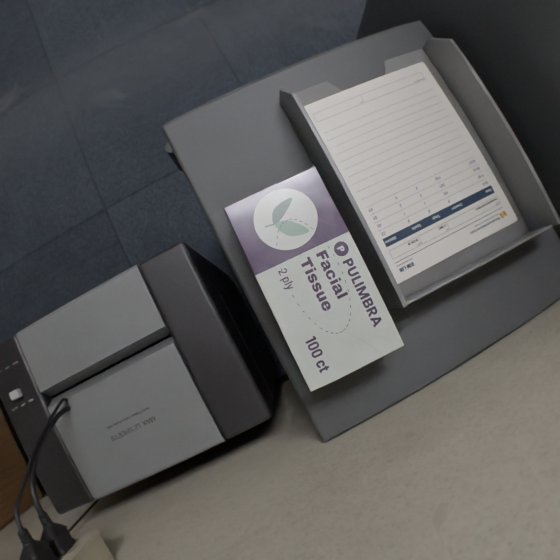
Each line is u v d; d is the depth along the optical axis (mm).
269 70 1232
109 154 1207
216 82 1228
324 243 406
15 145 1213
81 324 543
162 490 601
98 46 1246
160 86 1228
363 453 395
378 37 520
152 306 546
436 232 485
